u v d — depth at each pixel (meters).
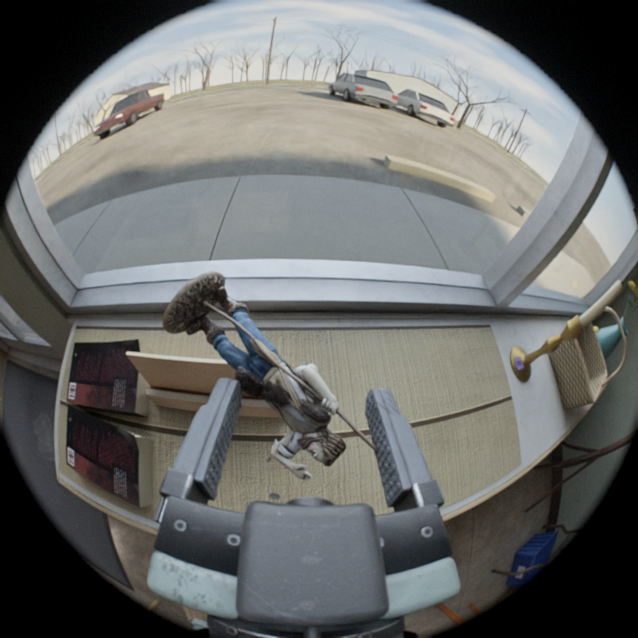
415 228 1.591
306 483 0.251
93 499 0.152
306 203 1.565
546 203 0.234
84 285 0.316
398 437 0.081
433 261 1.422
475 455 0.281
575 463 0.430
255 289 0.357
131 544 0.382
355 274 0.397
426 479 0.062
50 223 0.181
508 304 0.411
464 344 0.387
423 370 0.351
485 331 0.410
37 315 0.258
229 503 0.222
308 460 0.268
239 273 0.369
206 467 0.061
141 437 0.215
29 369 0.590
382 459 0.082
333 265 0.401
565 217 0.198
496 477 0.257
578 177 0.132
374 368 0.345
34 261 0.158
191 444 0.067
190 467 0.058
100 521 0.375
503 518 0.599
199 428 0.074
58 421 0.194
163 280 0.345
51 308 0.255
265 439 0.275
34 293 0.200
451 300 0.399
